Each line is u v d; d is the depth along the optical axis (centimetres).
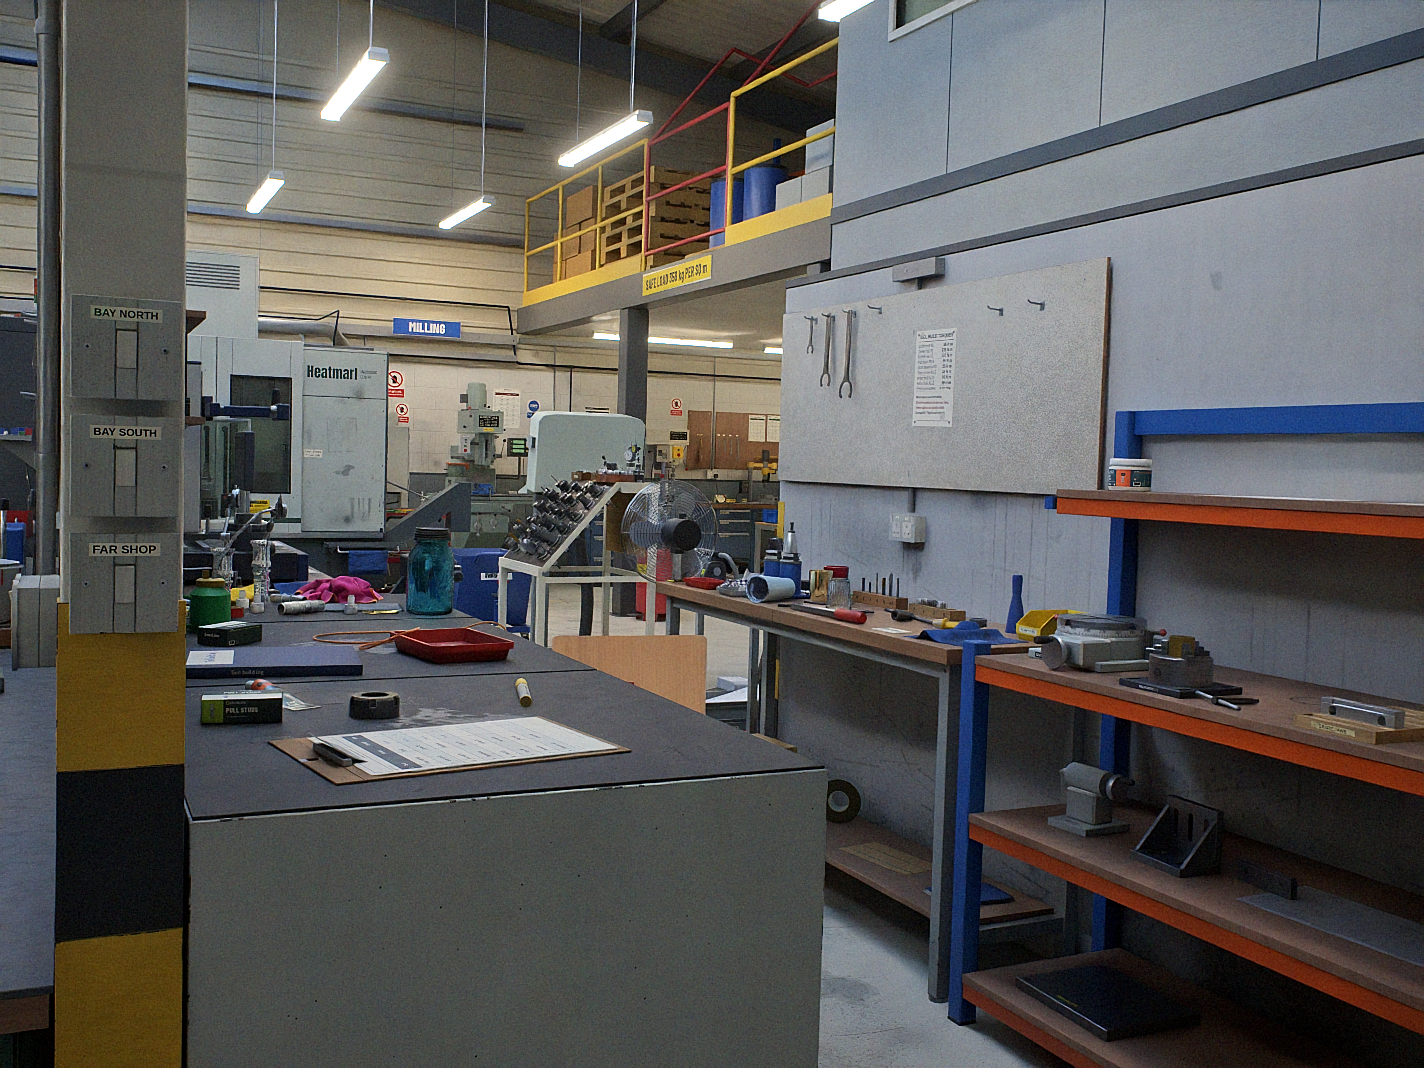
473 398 1340.1
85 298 112.8
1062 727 366.0
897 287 439.4
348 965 130.1
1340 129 505.2
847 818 434.1
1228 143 553.8
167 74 118.3
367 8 1337.8
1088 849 294.2
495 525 1309.3
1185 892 265.8
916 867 389.1
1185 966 325.6
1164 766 332.1
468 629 239.8
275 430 903.9
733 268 960.5
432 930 133.5
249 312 904.8
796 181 942.9
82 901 119.1
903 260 435.8
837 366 468.4
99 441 113.9
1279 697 271.8
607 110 1450.4
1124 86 608.3
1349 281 284.9
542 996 139.0
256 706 166.3
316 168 1323.7
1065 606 365.1
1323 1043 289.8
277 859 126.6
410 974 132.8
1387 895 267.8
